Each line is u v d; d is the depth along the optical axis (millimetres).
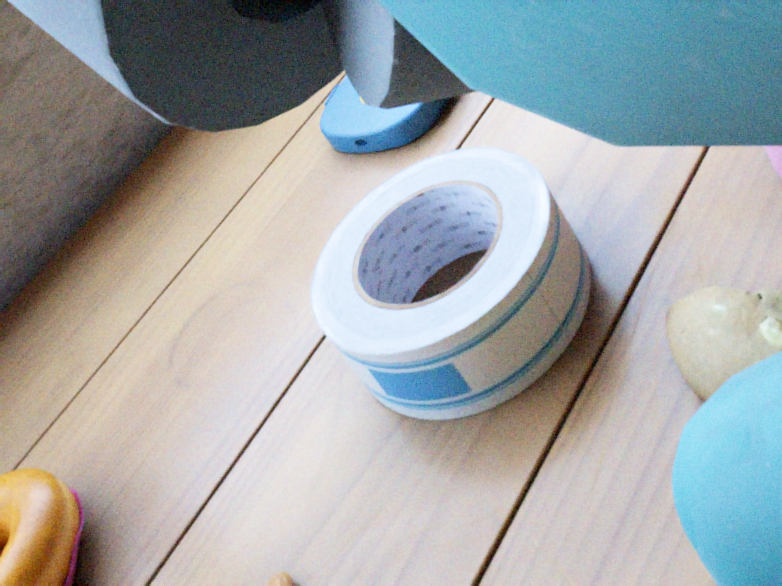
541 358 463
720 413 97
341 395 519
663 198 515
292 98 55
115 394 616
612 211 526
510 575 396
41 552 489
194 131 848
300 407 527
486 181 518
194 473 528
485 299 451
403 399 476
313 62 55
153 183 811
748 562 90
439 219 545
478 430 459
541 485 420
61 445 603
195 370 595
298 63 54
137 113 877
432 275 557
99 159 851
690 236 486
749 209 481
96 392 627
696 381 407
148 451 560
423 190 539
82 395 632
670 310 434
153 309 668
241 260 662
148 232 752
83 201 840
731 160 512
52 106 826
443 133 661
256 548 469
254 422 536
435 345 447
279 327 588
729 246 470
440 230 549
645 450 409
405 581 417
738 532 91
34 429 629
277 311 601
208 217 726
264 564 460
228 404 557
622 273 489
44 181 819
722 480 93
